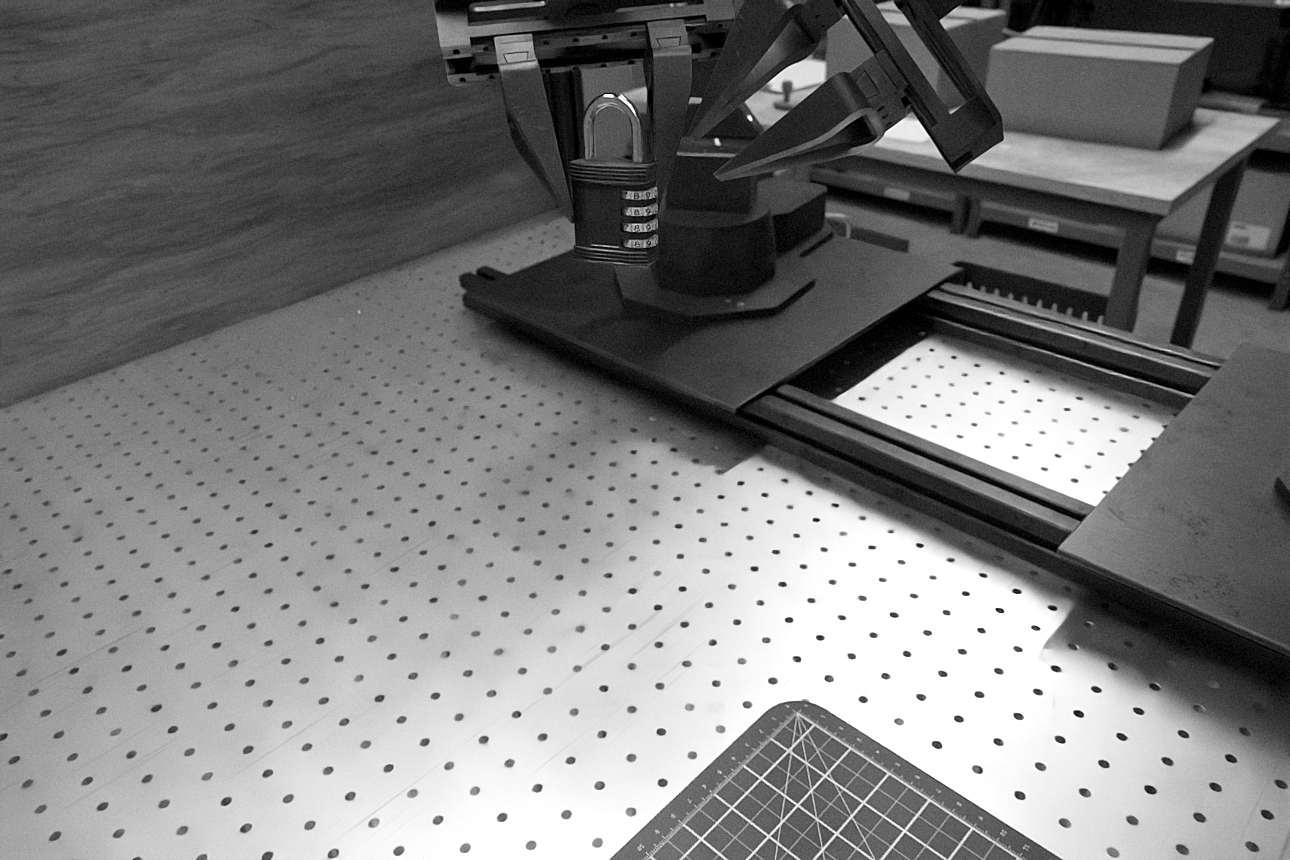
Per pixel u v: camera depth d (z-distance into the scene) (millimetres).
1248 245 2926
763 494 754
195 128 969
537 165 477
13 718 589
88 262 940
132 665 623
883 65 398
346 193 1116
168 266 998
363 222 1145
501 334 1019
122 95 910
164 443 860
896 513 723
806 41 447
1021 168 1669
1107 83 1717
